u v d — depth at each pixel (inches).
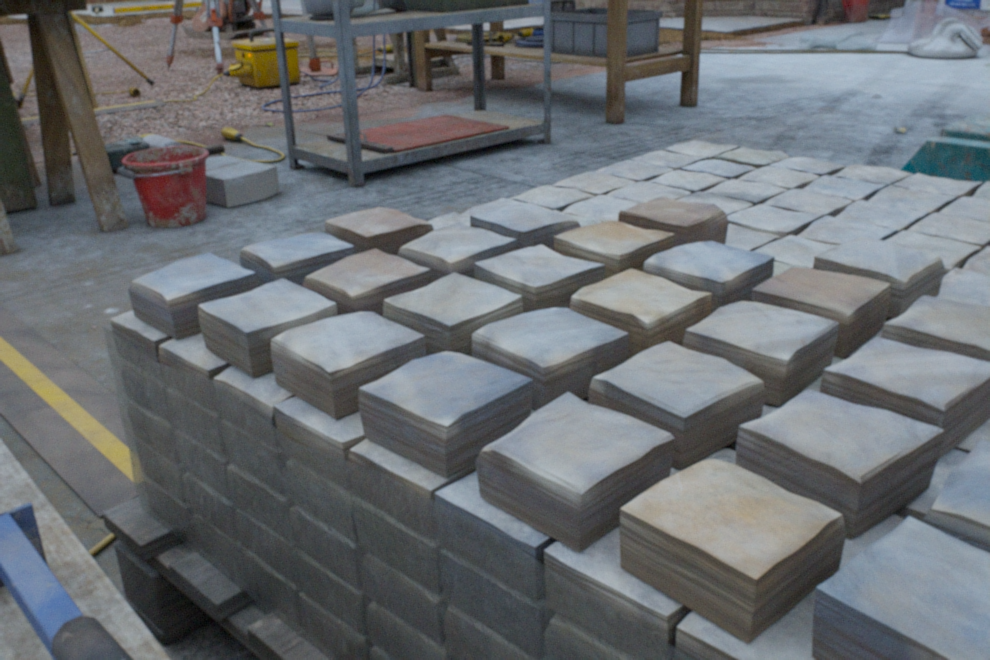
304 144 129.44
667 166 61.87
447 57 205.67
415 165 130.10
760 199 53.80
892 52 221.61
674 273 38.09
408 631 30.49
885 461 23.88
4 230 97.72
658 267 38.56
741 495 22.75
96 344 75.78
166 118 168.13
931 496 25.90
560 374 30.43
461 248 40.73
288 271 39.90
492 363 32.01
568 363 30.61
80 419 62.79
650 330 33.22
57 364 71.61
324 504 31.63
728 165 61.25
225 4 288.83
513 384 28.48
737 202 53.20
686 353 30.28
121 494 54.55
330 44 270.12
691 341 32.19
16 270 93.17
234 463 35.74
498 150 137.58
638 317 33.32
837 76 192.79
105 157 104.23
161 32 315.13
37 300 85.32
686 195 55.62
